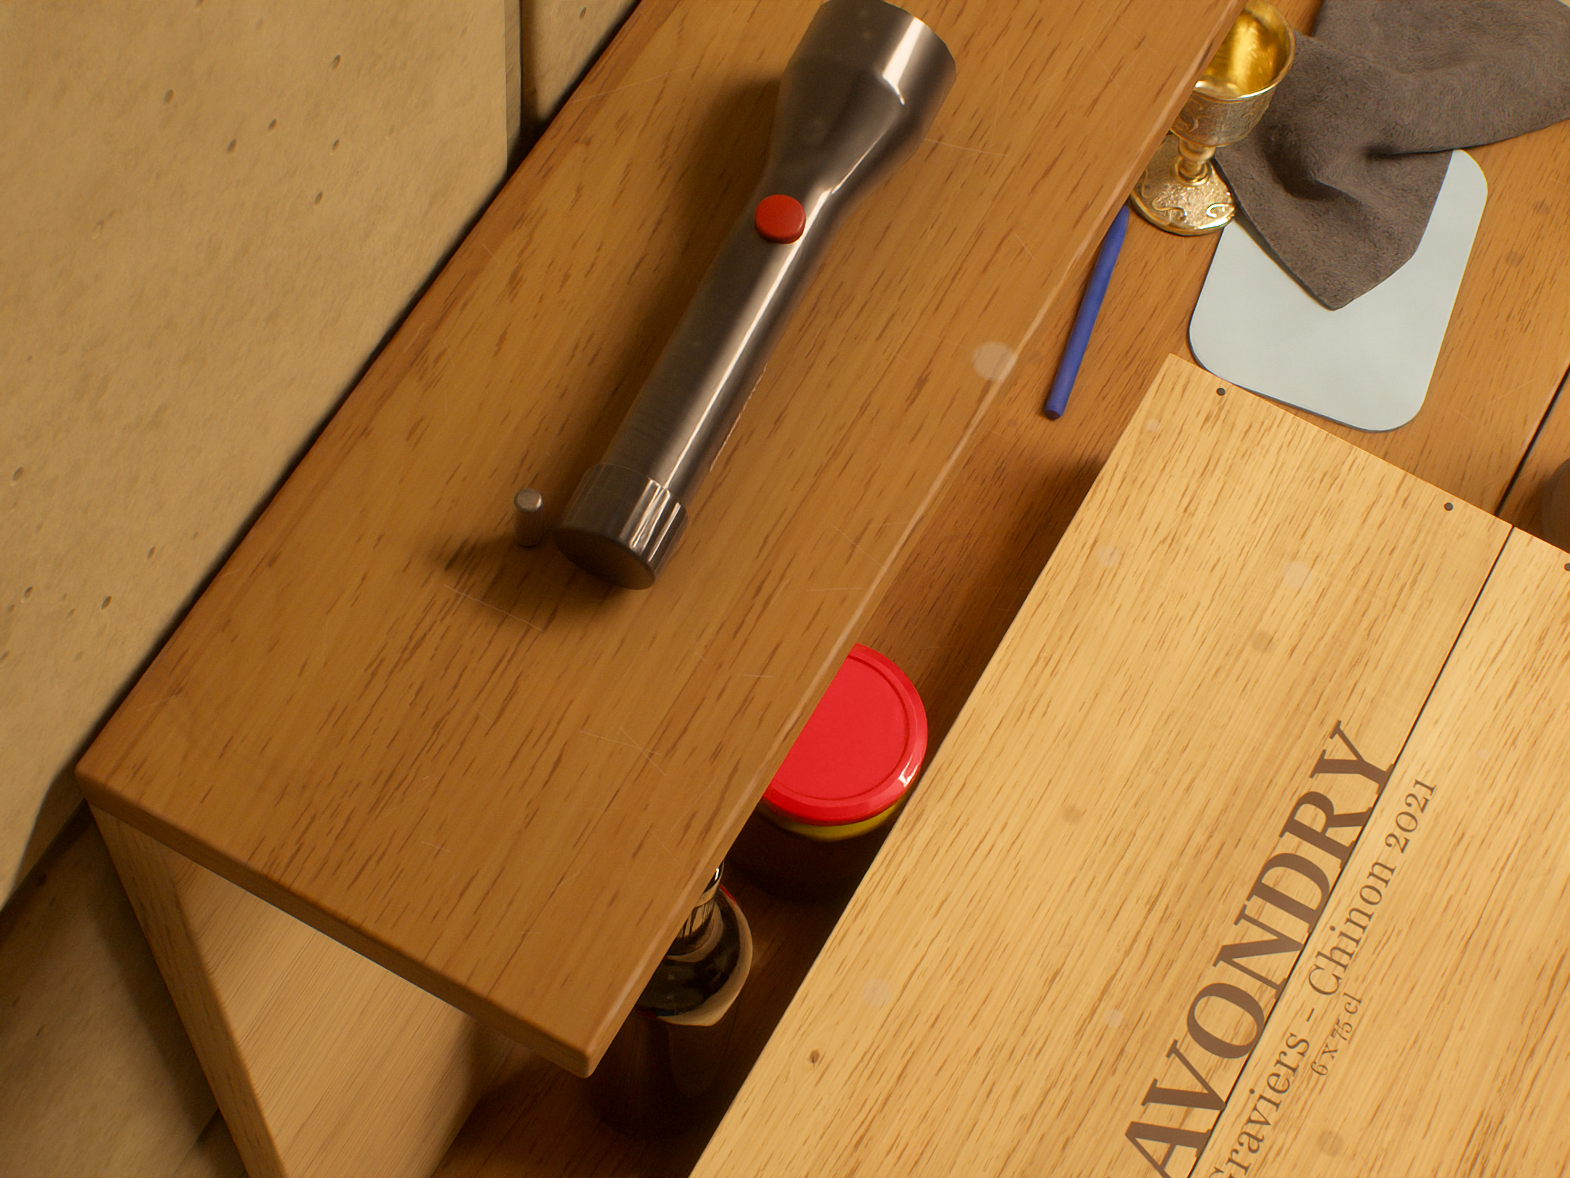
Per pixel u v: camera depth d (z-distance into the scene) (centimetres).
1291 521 125.1
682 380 62.3
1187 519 124.7
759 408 65.1
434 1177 120.6
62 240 47.6
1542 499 139.7
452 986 58.9
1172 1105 113.3
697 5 69.8
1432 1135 113.7
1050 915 116.2
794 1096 112.1
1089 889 116.9
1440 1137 113.7
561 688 61.7
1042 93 69.6
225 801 59.9
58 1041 70.1
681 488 61.8
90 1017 71.6
